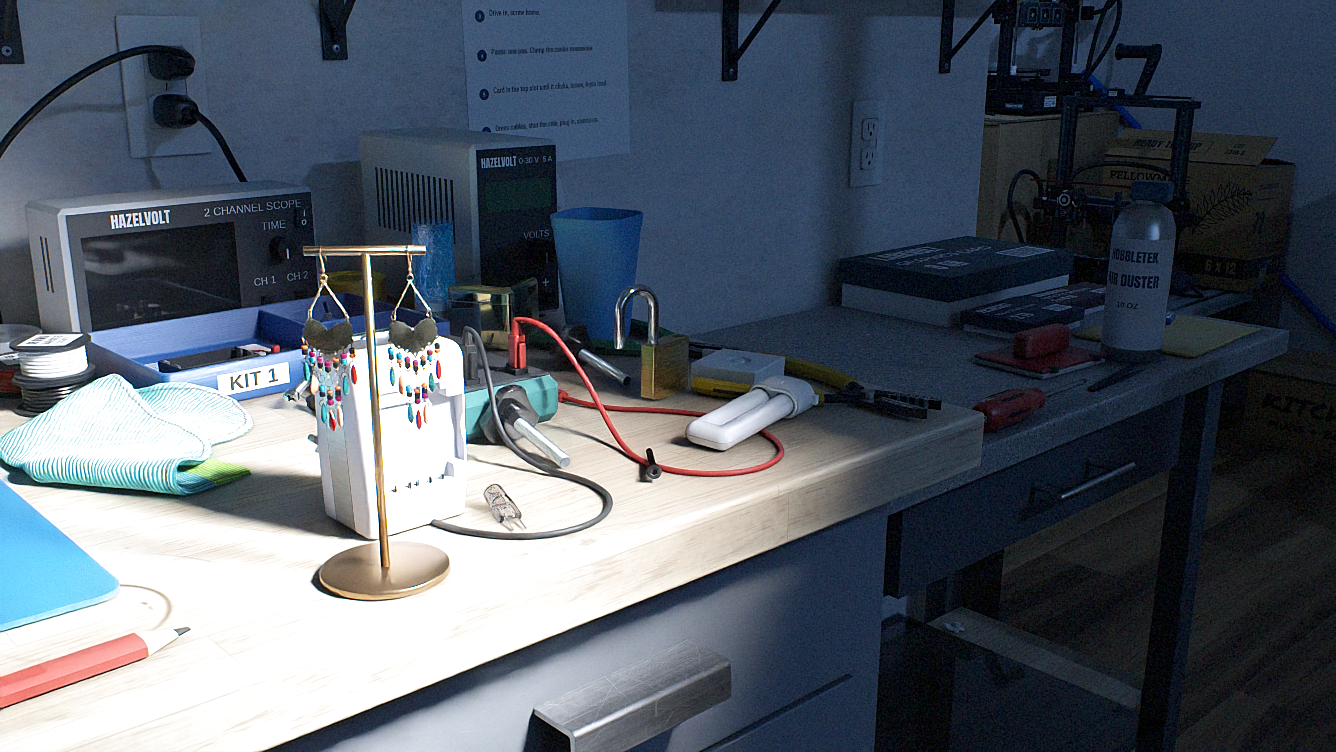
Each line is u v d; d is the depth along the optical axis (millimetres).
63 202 903
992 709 1670
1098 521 2896
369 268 521
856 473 720
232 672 474
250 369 818
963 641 1856
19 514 617
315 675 497
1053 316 1510
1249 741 1998
